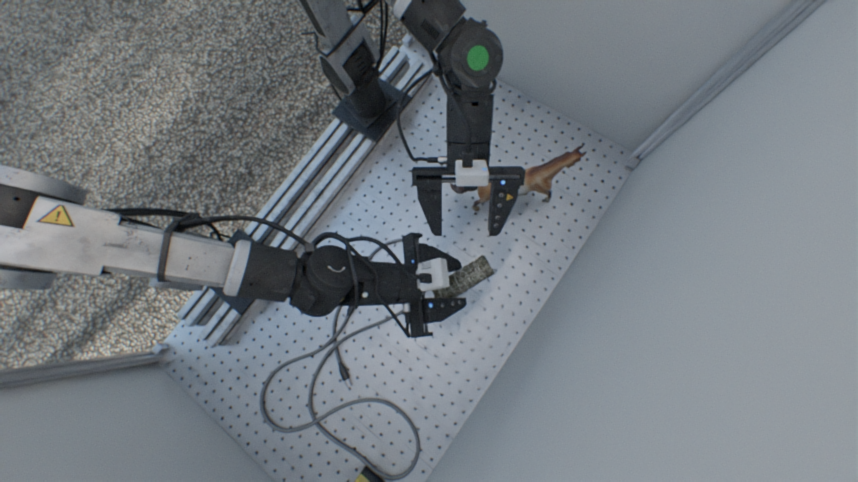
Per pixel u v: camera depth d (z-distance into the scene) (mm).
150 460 501
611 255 427
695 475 132
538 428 295
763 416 122
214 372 675
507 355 617
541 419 301
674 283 240
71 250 256
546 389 337
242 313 643
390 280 406
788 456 107
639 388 200
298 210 680
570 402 270
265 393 650
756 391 131
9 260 239
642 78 521
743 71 408
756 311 156
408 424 611
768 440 115
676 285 236
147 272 282
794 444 108
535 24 559
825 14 297
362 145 695
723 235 222
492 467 336
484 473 346
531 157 693
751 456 117
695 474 132
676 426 156
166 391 637
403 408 618
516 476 275
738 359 148
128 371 621
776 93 286
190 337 690
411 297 433
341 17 492
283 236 671
